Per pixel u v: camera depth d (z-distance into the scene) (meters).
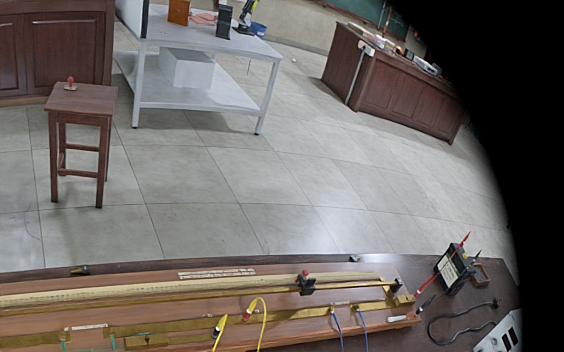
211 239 2.159
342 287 0.807
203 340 0.780
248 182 2.432
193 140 2.669
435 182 2.700
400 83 2.784
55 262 2.087
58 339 0.790
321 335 0.781
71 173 2.124
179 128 2.750
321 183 2.476
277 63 2.185
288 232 2.198
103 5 2.214
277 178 2.472
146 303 0.796
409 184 2.605
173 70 2.610
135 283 0.856
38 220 2.245
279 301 0.827
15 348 0.786
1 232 2.206
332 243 2.162
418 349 0.783
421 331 0.810
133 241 2.152
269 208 2.304
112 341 0.775
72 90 1.880
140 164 2.502
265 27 3.951
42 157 2.550
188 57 2.536
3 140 2.673
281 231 2.201
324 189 2.441
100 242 2.151
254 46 2.206
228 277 0.862
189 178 2.433
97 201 2.242
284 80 3.461
